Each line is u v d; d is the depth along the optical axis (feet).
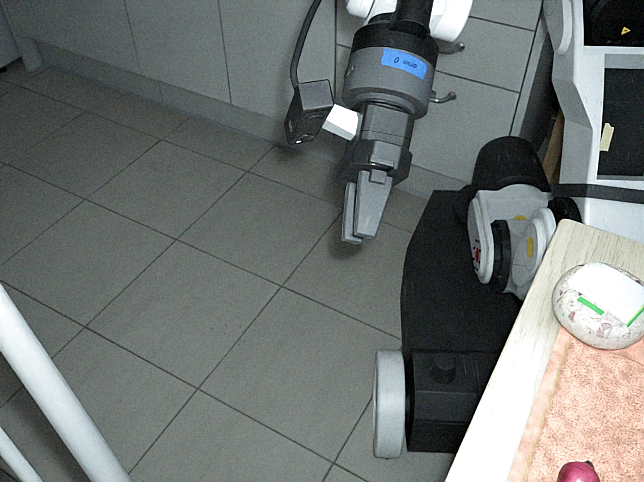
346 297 4.905
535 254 2.722
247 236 5.407
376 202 1.884
